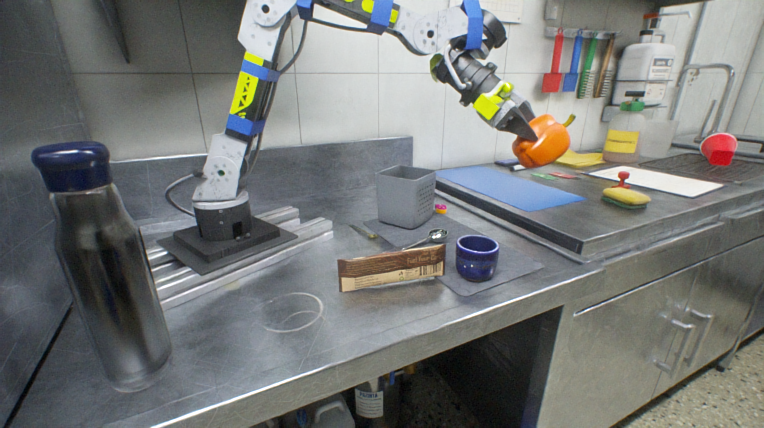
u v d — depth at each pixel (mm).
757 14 1858
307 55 953
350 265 559
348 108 1051
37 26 613
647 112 1714
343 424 1034
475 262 576
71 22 732
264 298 565
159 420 355
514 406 980
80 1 727
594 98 1513
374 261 568
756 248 1183
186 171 893
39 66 591
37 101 560
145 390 400
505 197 964
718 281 1127
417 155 1212
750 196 1007
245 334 486
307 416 1036
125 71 796
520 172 1219
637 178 1122
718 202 927
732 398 1394
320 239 748
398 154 1148
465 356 1157
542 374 746
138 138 847
